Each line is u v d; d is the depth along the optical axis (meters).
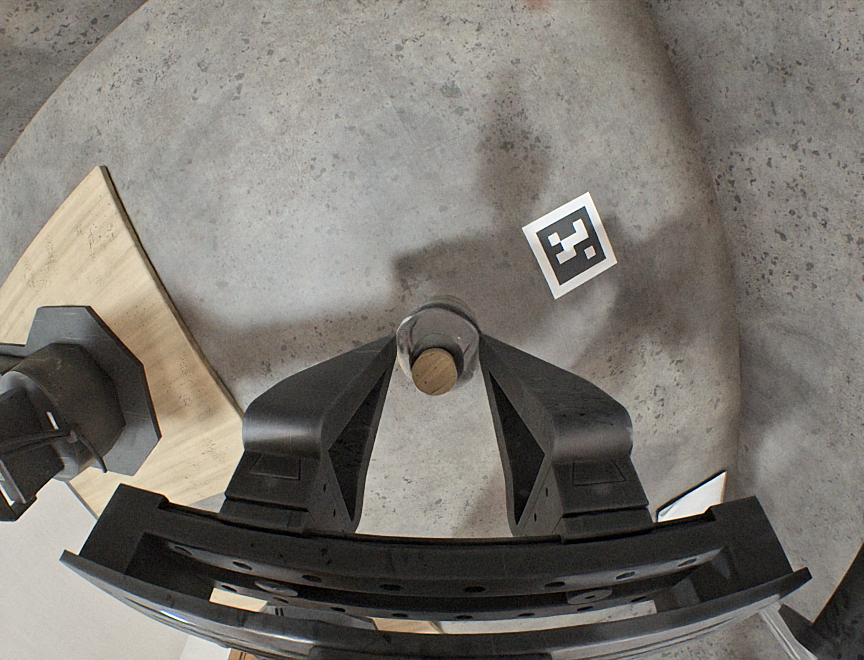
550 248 0.288
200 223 0.267
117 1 0.169
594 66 0.239
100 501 0.348
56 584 0.646
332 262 0.284
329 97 0.243
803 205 0.179
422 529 0.380
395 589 0.057
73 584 0.705
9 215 0.239
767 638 0.283
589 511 0.060
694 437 0.366
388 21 0.224
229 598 0.410
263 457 0.072
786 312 0.240
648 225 0.284
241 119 0.243
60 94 0.209
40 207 0.243
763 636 0.290
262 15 0.214
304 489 0.066
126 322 0.277
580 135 0.259
